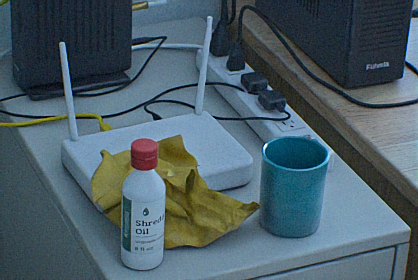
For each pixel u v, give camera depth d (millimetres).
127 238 1403
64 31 1737
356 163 1714
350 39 1718
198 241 1458
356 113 1707
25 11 1696
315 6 1795
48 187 1578
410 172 1581
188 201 1437
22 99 1753
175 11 2013
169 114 1734
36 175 1625
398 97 1753
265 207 1484
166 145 1529
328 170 1615
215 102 1770
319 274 1490
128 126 1701
